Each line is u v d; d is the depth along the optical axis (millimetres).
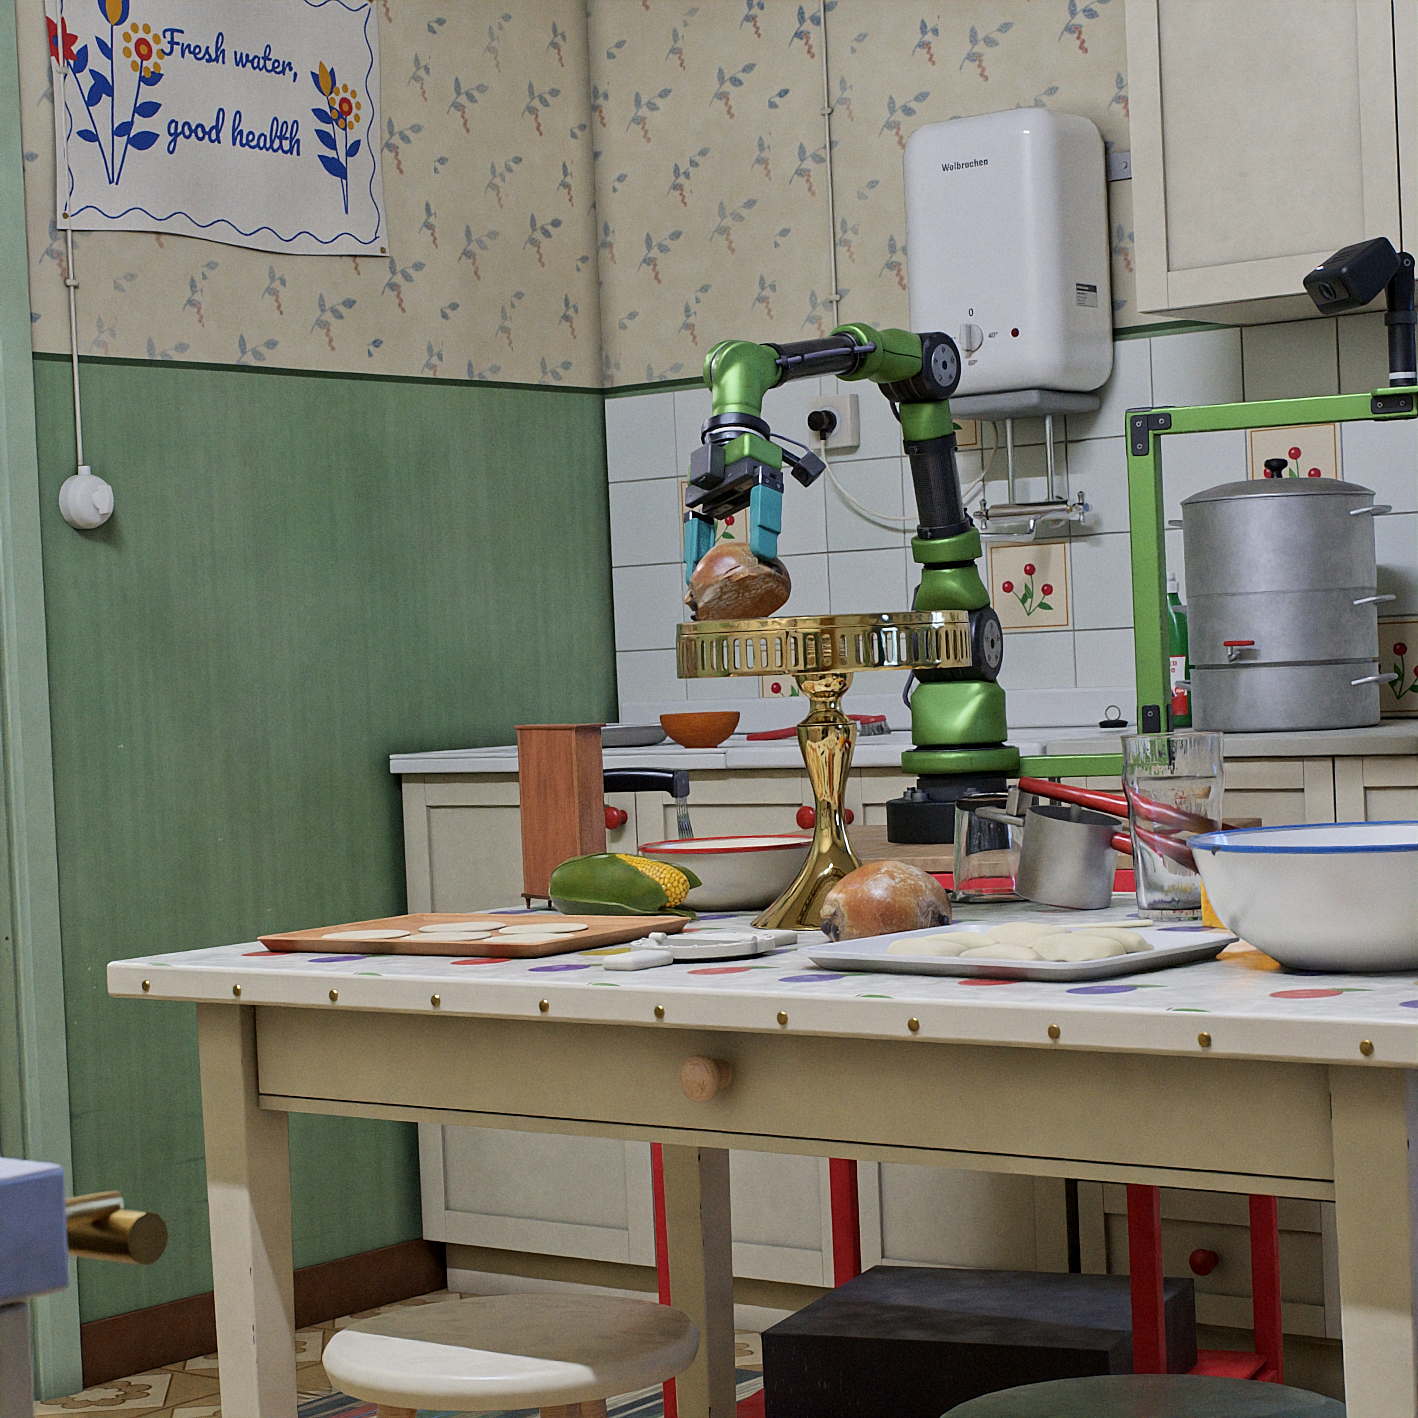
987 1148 2069
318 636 4663
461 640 4913
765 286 4978
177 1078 4424
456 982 2282
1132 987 2023
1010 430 4610
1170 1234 3951
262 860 4563
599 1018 2194
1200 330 4482
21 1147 4202
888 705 4839
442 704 4876
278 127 4612
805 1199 4321
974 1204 4140
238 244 4541
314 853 4648
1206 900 2416
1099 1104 2012
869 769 4206
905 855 3143
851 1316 3358
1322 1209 3803
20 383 4202
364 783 4735
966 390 4512
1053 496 4570
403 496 4815
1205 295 4125
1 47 4187
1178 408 3277
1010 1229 4106
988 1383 3199
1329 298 3164
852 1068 2137
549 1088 2317
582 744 2786
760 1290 4433
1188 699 4368
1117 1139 2005
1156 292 4172
